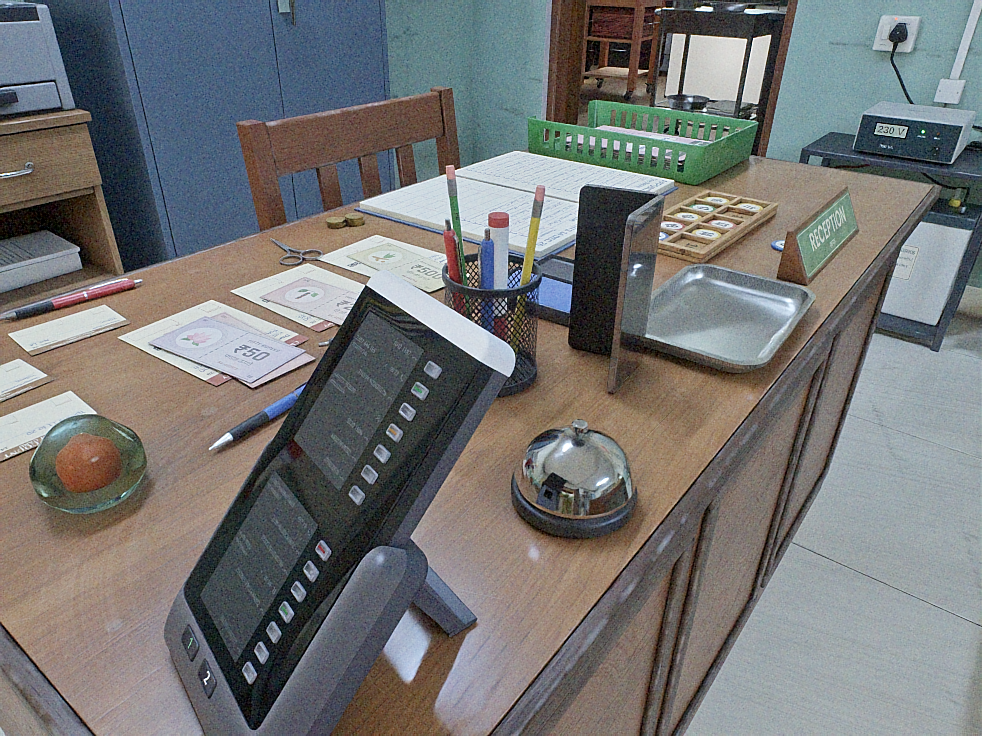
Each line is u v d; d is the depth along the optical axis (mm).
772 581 1412
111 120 1842
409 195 1036
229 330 674
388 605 301
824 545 1500
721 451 526
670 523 457
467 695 349
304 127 1009
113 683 351
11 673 356
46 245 1877
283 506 331
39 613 388
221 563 345
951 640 1295
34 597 398
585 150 1238
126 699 344
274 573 319
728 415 567
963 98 2266
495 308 595
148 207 1905
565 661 366
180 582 408
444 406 288
